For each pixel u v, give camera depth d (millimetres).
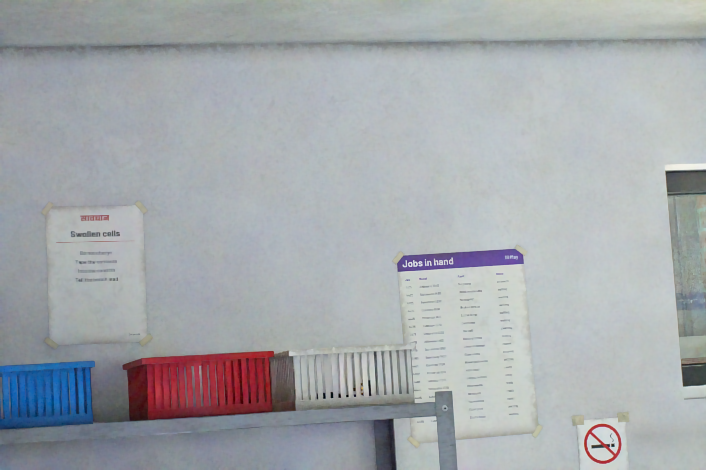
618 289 4243
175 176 4016
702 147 4336
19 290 3905
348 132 4125
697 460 4245
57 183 3951
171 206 4006
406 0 3758
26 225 3924
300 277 4060
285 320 4041
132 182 3991
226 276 4019
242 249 4035
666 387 4246
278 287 4045
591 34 4232
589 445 4182
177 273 3993
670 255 4285
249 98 4077
